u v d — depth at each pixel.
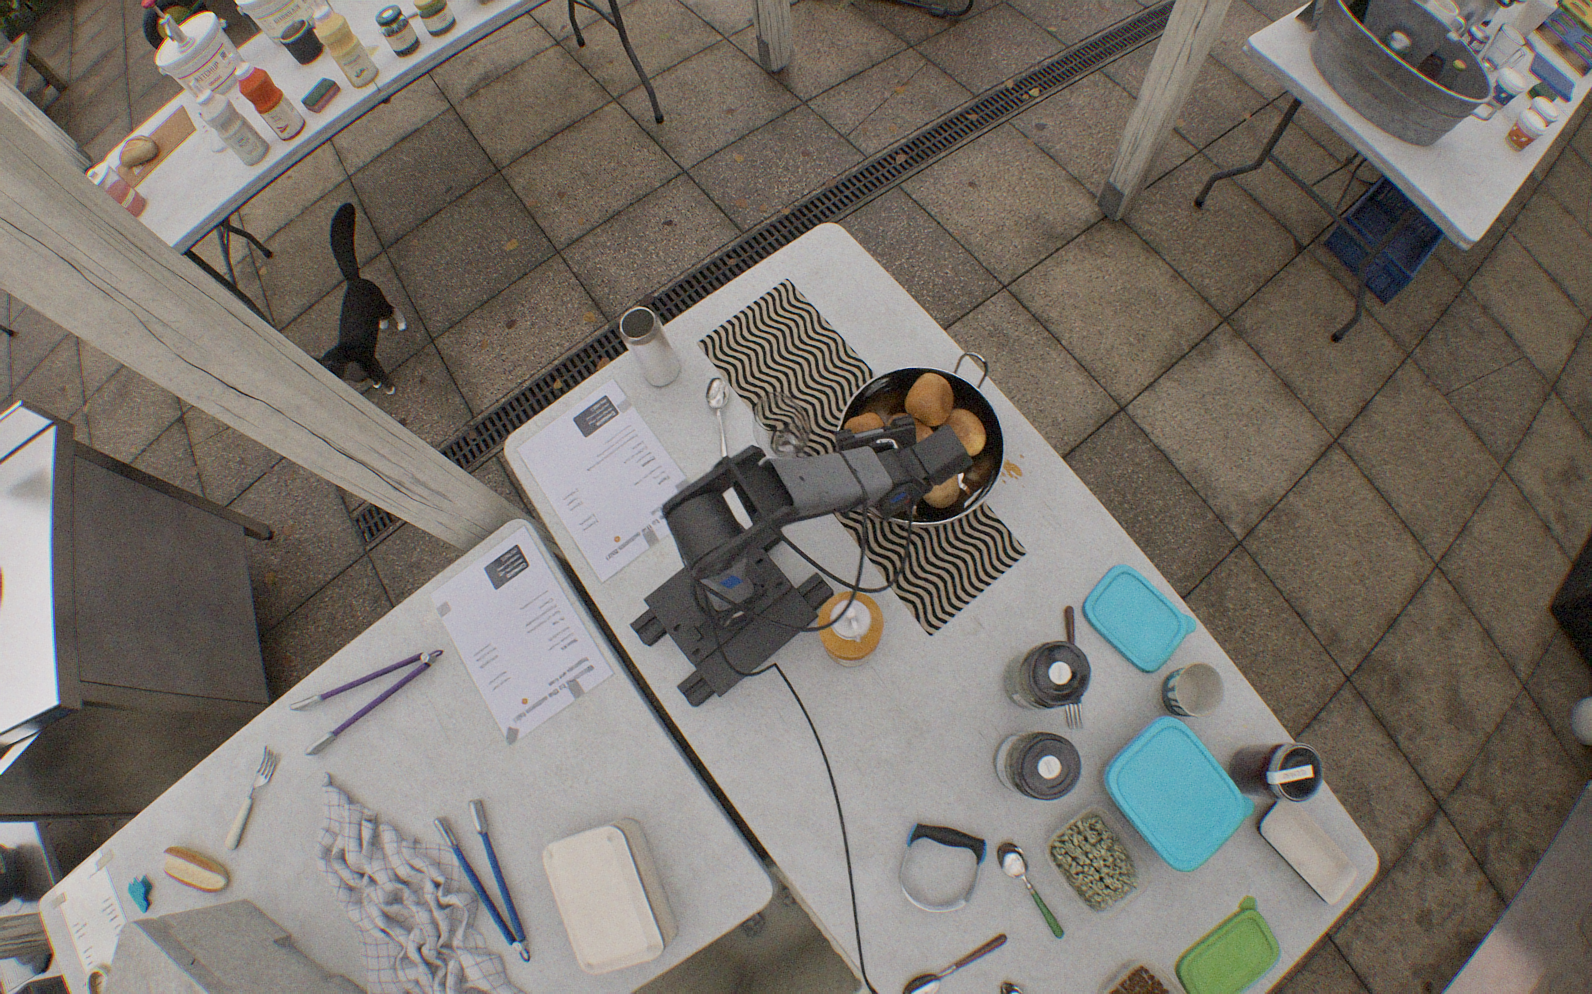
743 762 1.072
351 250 1.964
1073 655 0.933
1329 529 1.829
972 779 1.039
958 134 2.354
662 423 1.258
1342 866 0.916
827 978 1.223
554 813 1.062
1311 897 0.923
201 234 1.584
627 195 2.351
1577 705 1.556
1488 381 1.928
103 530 1.340
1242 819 0.882
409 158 2.520
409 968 0.950
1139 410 1.985
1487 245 2.095
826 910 0.992
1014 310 2.110
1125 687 1.063
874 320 1.292
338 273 2.367
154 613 1.425
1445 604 1.723
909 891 0.993
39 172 0.402
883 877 1.002
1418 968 1.408
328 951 0.996
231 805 1.084
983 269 2.162
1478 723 1.602
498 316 2.236
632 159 2.404
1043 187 2.251
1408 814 1.553
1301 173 2.227
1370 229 2.130
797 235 2.246
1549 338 1.958
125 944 0.761
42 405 2.350
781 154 2.360
